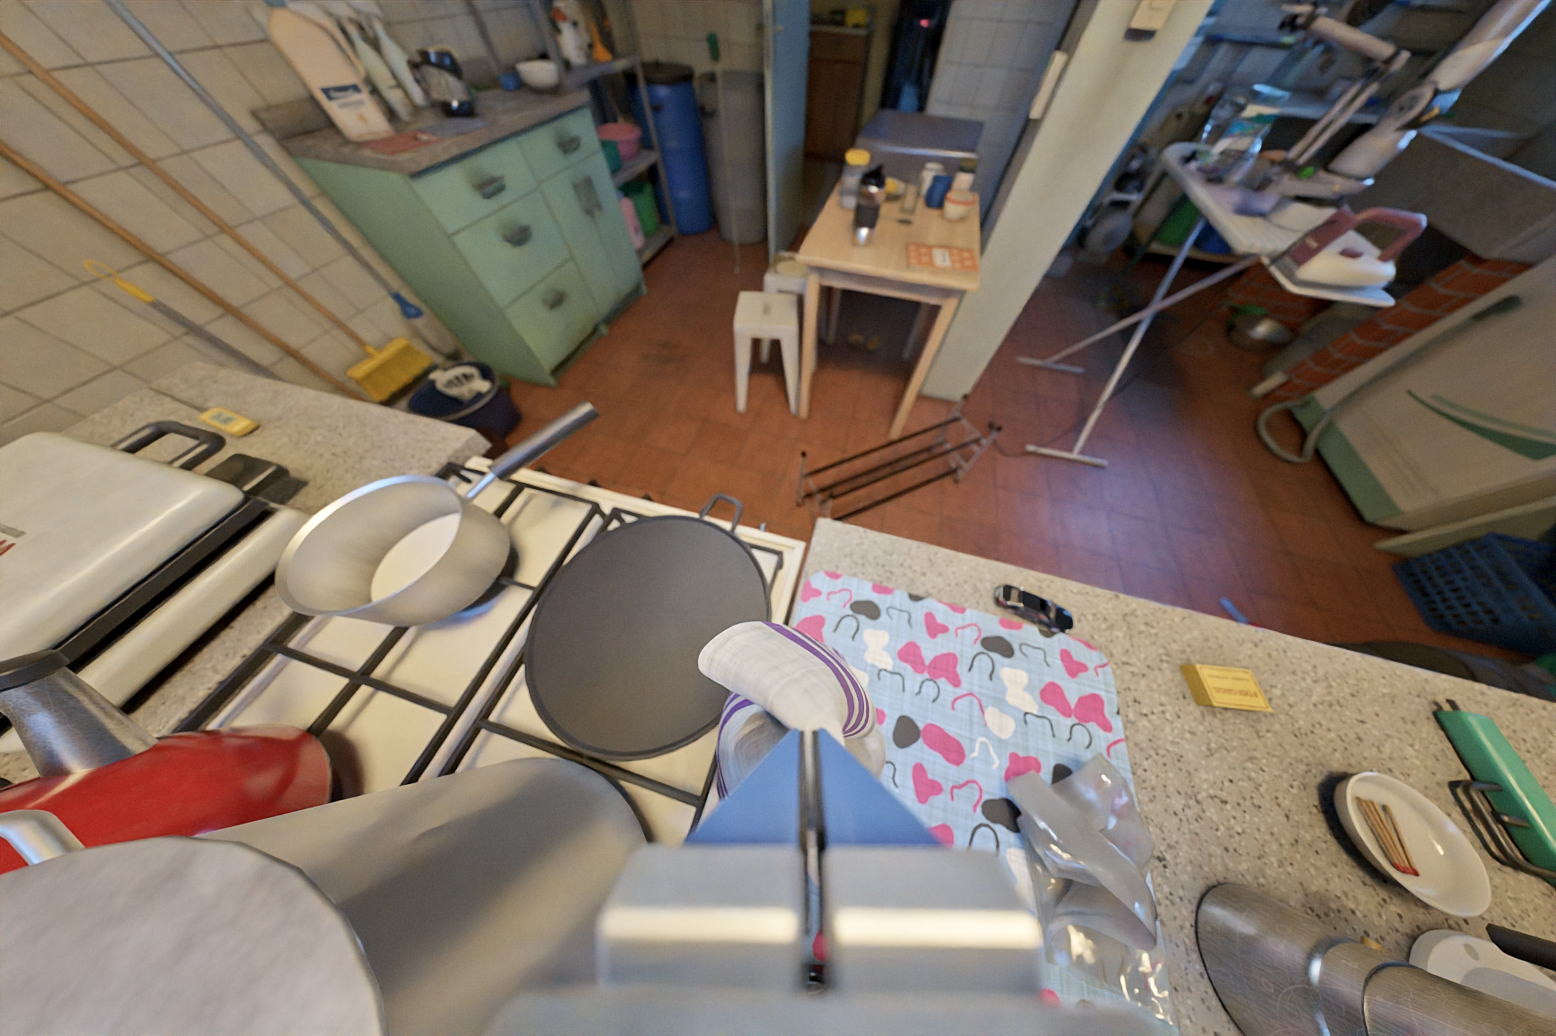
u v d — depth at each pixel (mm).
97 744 208
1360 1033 183
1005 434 1714
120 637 291
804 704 102
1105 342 2141
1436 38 1825
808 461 1593
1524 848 280
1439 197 1425
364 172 1084
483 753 318
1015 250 1225
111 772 207
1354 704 336
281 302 1161
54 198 816
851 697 134
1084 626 368
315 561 309
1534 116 1581
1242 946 232
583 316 1823
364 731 324
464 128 1178
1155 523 1470
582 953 161
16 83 756
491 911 137
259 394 511
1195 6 776
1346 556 1412
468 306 1462
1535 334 1199
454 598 323
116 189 877
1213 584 1334
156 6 869
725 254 2595
